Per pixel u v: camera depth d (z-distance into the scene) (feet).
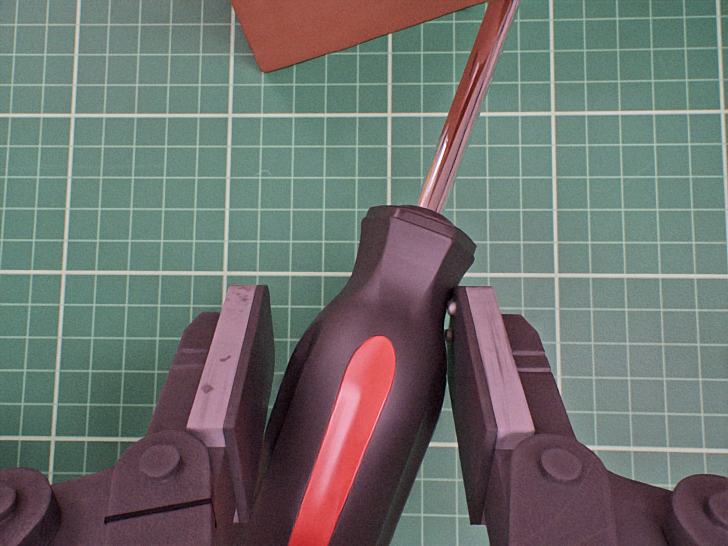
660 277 0.616
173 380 0.331
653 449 0.599
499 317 0.353
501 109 0.641
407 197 0.635
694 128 0.630
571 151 0.633
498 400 0.301
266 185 0.643
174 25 0.666
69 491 0.276
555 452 0.266
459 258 0.382
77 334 0.634
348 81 0.651
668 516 0.254
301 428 0.348
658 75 0.637
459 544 0.597
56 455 0.622
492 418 0.292
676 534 0.248
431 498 0.602
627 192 0.626
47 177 0.653
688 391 0.603
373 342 0.351
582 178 0.629
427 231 0.367
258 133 0.649
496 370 0.318
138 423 0.622
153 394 0.624
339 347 0.352
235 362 0.323
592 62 0.642
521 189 0.631
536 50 0.646
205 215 0.642
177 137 0.652
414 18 0.637
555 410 0.313
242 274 0.634
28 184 0.653
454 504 0.601
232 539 0.365
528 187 0.631
